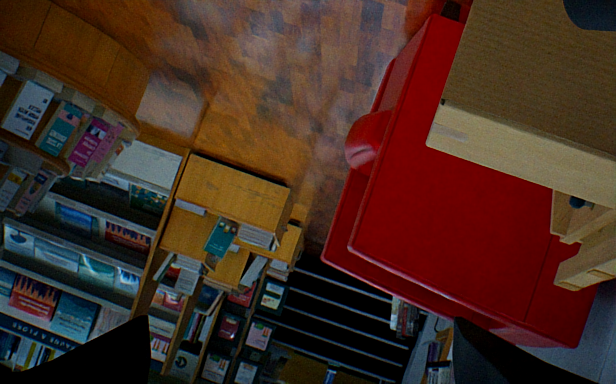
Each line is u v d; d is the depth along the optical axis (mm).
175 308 10505
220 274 10447
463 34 518
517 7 520
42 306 8389
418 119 3470
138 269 8239
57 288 8398
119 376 246
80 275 8406
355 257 3980
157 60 5869
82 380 224
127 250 8483
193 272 8659
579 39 517
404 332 7185
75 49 5525
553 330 3408
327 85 5147
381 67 4572
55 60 5446
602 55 516
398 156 3440
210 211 8280
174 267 10464
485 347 252
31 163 5704
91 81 5627
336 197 8202
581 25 412
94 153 5921
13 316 8418
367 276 3975
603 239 2249
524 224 3452
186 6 4690
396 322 7370
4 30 5275
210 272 10447
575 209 2528
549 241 3454
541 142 516
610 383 3194
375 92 4979
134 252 8476
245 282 10460
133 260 8568
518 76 513
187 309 10529
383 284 3979
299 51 4759
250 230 8265
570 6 408
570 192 598
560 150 518
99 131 5784
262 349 12165
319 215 9455
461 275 3398
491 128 522
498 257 3422
